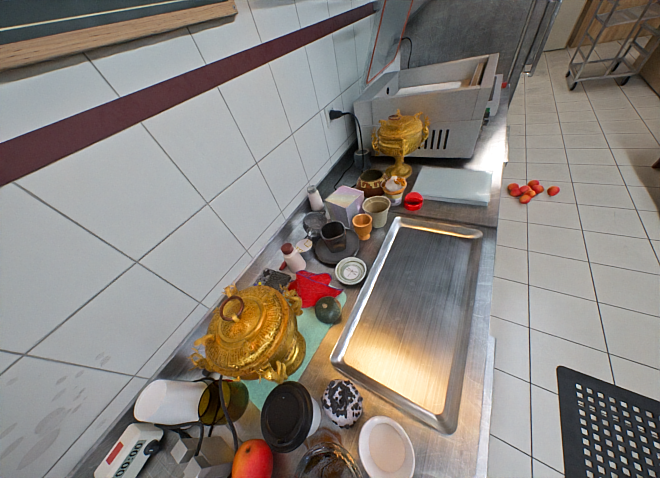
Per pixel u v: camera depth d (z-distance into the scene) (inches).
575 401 37.25
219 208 22.28
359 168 40.34
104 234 15.18
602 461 32.69
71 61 12.27
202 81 18.14
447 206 28.77
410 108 32.19
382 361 18.31
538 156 81.96
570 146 81.34
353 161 42.89
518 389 40.25
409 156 37.79
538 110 103.90
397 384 16.99
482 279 21.07
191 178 19.26
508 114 108.27
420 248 25.11
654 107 84.57
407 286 22.33
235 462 14.25
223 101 20.09
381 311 21.23
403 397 16.33
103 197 14.70
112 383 17.72
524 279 53.18
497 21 44.54
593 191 65.43
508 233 62.89
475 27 46.55
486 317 18.76
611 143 77.14
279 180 28.83
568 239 57.27
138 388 19.57
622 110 88.19
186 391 17.64
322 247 28.92
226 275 25.02
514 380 41.22
